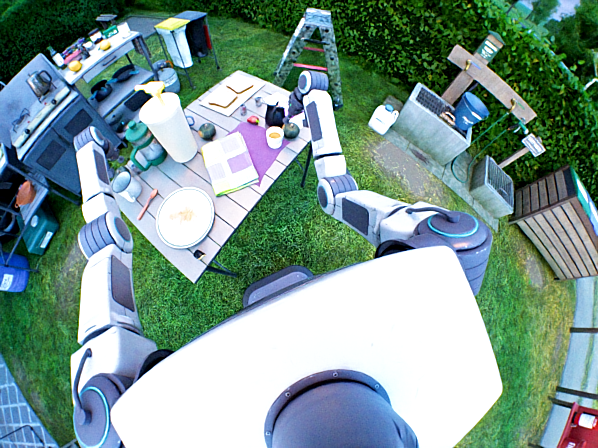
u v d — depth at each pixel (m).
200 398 0.086
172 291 1.179
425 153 1.763
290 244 1.364
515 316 1.365
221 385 0.090
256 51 1.977
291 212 1.419
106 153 0.419
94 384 0.116
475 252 0.167
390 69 1.854
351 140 1.672
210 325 1.155
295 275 1.053
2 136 0.513
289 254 1.341
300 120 0.803
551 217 1.202
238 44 2.019
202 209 0.650
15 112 0.582
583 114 0.713
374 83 1.997
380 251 0.247
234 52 1.976
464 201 1.665
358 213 0.379
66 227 1.176
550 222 1.239
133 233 1.256
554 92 0.836
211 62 1.879
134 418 0.074
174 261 0.594
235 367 0.095
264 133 0.769
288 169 1.530
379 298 0.114
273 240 1.361
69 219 1.197
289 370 0.097
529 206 1.438
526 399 1.077
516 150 1.511
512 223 1.633
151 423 0.076
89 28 1.955
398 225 0.259
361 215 0.370
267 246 1.345
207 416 0.083
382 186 1.582
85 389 0.109
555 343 1.313
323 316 0.108
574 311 1.486
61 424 0.652
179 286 1.200
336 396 0.078
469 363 0.105
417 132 1.636
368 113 1.804
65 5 1.214
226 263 1.282
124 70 1.224
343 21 1.634
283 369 0.097
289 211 1.424
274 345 0.101
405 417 0.092
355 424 0.055
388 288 0.116
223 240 0.632
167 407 0.081
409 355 0.105
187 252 0.607
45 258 1.063
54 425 0.621
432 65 1.507
